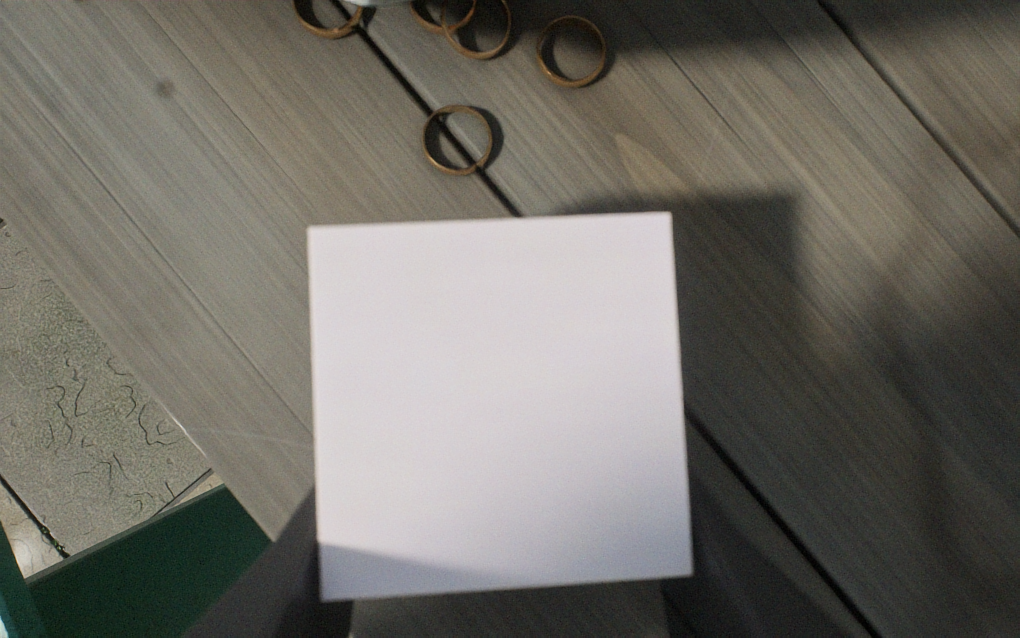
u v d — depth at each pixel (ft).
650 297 0.301
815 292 0.515
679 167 0.515
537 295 0.299
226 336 0.490
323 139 0.502
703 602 0.294
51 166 0.491
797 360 0.511
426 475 0.292
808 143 0.521
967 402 0.516
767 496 0.505
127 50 0.498
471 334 0.296
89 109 0.495
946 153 0.528
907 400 0.514
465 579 0.290
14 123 0.491
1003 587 0.509
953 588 0.507
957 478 0.512
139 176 0.494
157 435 3.210
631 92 0.516
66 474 3.179
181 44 0.501
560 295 0.299
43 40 0.496
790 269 0.515
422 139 0.493
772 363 0.510
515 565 0.291
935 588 0.507
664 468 0.297
